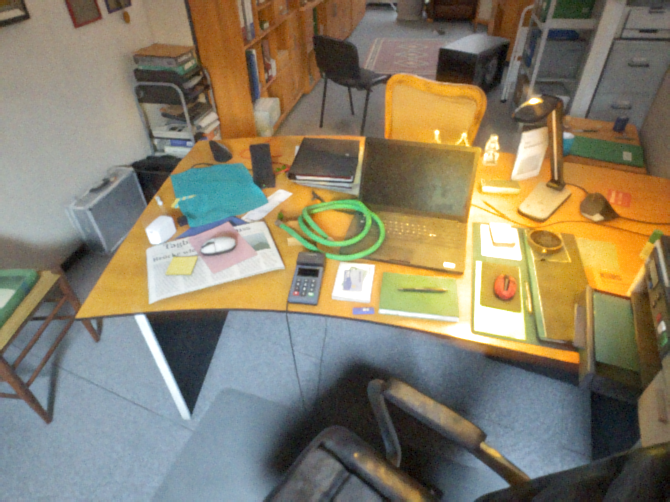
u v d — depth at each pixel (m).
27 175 2.139
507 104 4.199
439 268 1.251
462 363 1.882
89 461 1.593
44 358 1.691
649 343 0.801
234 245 1.331
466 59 3.977
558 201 1.495
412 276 1.221
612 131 2.288
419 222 1.430
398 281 1.207
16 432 1.691
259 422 1.694
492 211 1.496
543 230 1.340
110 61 2.610
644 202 1.513
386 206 1.476
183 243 1.368
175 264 1.281
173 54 2.573
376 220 1.423
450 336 1.079
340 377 1.844
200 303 1.190
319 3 4.694
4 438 1.673
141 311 1.172
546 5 3.254
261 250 1.331
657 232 1.221
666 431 0.627
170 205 1.586
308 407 1.739
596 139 2.200
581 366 0.813
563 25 3.131
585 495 0.604
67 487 1.524
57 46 2.229
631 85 3.280
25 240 2.169
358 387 1.804
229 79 3.075
